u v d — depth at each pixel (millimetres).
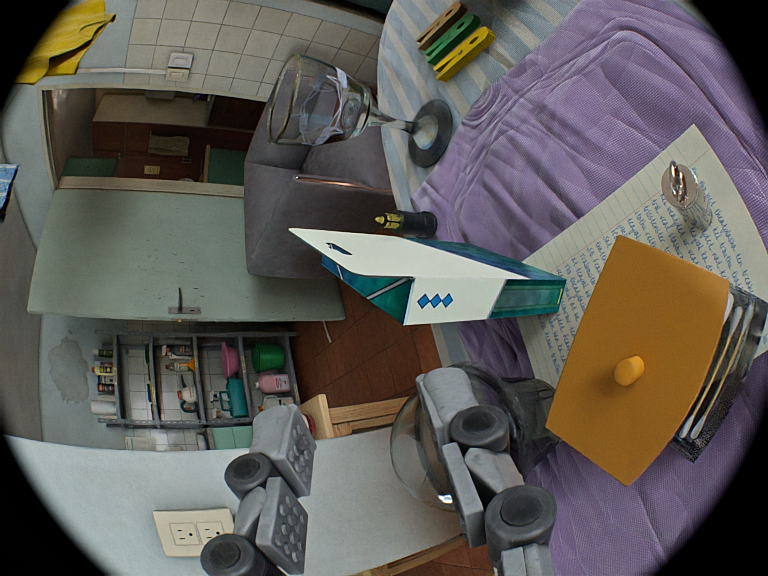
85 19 725
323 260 236
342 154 1447
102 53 1141
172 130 3554
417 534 530
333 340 2549
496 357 265
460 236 305
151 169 3939
